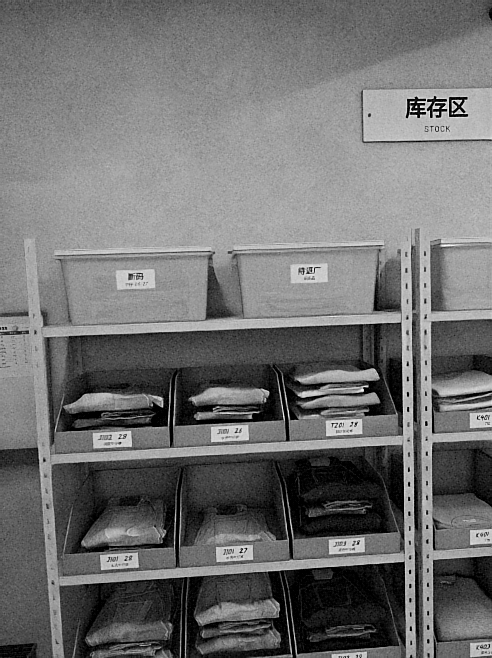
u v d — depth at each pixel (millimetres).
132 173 1938
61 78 1896
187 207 1961
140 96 1918
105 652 1679
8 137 1900
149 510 1840
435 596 1929
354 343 2043
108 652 1679
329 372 1659
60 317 1962
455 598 1881
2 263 1933
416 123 1980
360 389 1664
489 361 1936
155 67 1914
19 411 1967
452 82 1989
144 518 1780
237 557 1624
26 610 2041
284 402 1691
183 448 1580
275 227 1988
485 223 2040
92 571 1598
